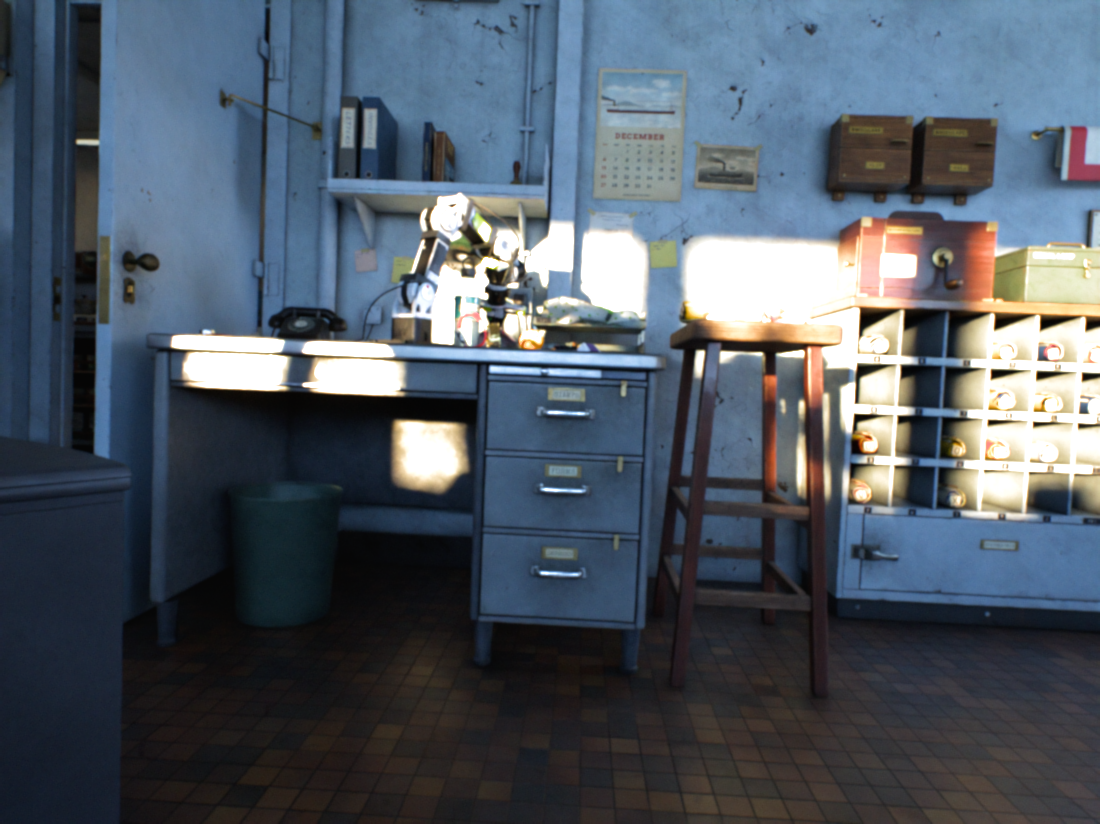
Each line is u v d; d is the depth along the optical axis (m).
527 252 2.399
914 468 2.161
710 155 2.386
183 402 1.686
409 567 2.438
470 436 2.289
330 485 2.034
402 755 1.235
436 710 1.407
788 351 1.858
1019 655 1.849
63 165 2.512
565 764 1.229
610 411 1.583
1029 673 1.730
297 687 1.482
